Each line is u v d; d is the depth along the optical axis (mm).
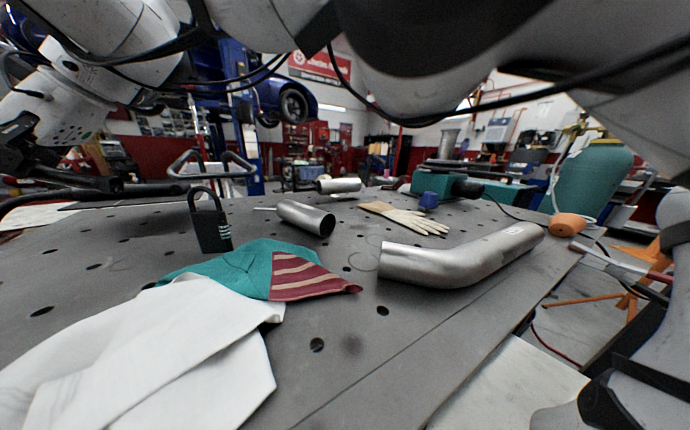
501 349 353
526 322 1082
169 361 149
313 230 413
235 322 189
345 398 156
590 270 1821
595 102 116
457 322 231
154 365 146
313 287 267
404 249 282
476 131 4209
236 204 638
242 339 185
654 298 340
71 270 290
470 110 122
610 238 2583
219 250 350
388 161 768
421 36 71
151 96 2460
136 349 156
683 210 165
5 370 141
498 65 124
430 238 451
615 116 114
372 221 541
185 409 133
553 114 3209
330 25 145
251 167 978
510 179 962
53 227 423
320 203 691
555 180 799
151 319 180
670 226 172
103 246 358
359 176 5935
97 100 287
